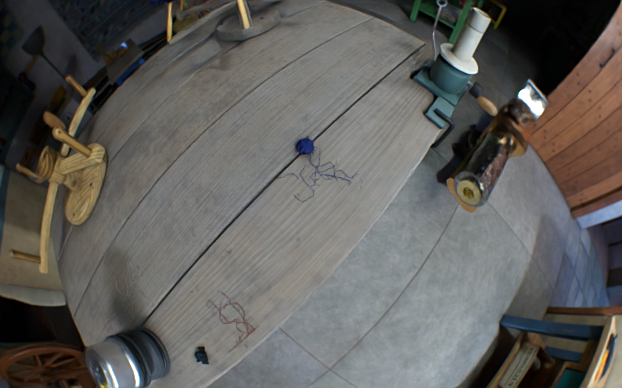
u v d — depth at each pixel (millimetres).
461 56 243
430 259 918
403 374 733
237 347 210
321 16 426
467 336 757
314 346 821
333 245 254
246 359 801
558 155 854
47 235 176
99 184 290
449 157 1086
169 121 335
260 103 329
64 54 840
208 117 328
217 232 265
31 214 230
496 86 1305
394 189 272
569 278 707
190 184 289
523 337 534
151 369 166
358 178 280
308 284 240
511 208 960
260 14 388
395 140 296
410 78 339
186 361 205
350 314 864
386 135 299
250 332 222
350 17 422
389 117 310
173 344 213
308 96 329
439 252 924
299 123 311
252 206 274
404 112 313
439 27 1605
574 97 499
